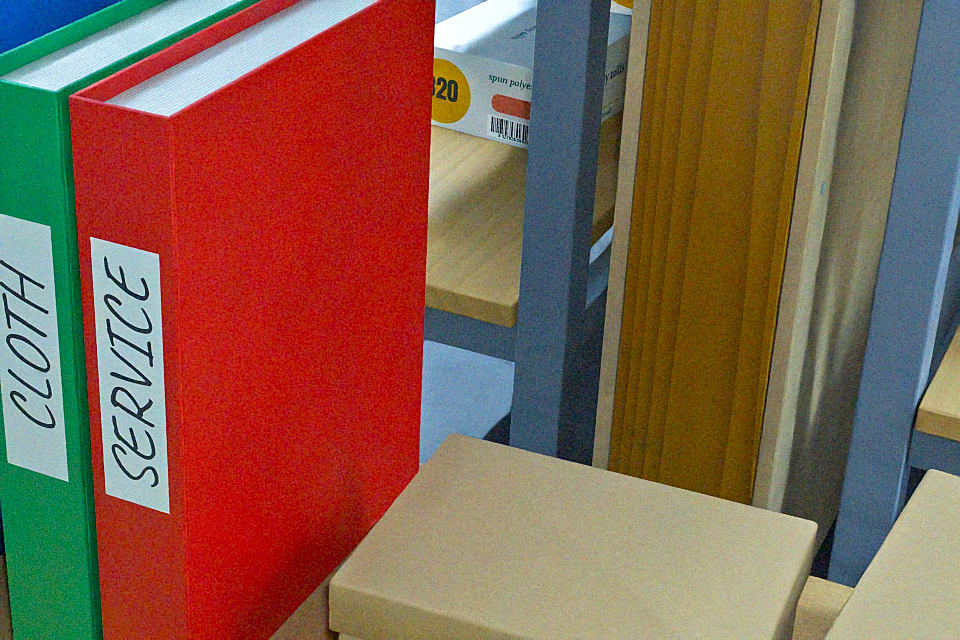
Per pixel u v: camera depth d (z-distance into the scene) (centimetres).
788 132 101.0
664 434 112.9
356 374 95.2
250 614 90.0
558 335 117.4
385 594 81.8
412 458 105.4
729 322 107.6
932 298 105.3
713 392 110.1
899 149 102.4
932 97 100.3
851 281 120.7
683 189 105.3
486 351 121.1
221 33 83.6
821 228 106.4
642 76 103.6
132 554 83.7
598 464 116.2
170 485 80.8
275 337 85.4
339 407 94.1
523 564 84.4
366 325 94.9
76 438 82.1
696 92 102.4
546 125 111.4
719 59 101.0
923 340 106.6
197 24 83.1
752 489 112.0
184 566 82.5
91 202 75.8
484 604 81.5
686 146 104.1
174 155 73.3
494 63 140.6
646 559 85.3
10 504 85.9
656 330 110.0
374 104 89.5
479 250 125.0
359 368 95.3
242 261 80.7
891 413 109.5
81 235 76.9
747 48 100.0
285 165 82.3
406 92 92.7
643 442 113.8
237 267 80.4
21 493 85.2
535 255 115.6
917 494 87.8
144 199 74.6
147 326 77.3
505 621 80.4
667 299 108.8
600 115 113.1
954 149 101.0
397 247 96.2
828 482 132.1
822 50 98.4
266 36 84.7
